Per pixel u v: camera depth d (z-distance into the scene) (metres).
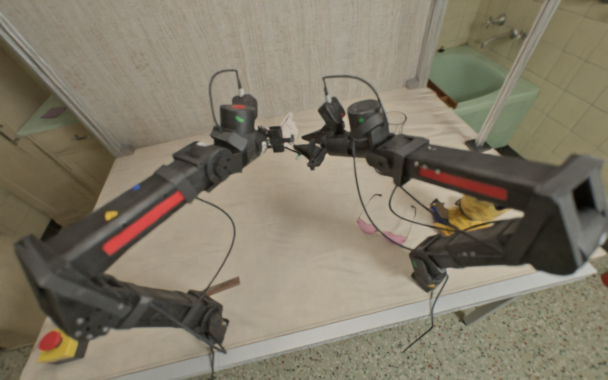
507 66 1.642
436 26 0.969
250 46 0.926
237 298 0.656
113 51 0.857
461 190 0.361
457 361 1.140
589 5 1.173
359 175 0.867
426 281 0.550
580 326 1.160
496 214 0.548
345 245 0.710
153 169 1.040
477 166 0.334
